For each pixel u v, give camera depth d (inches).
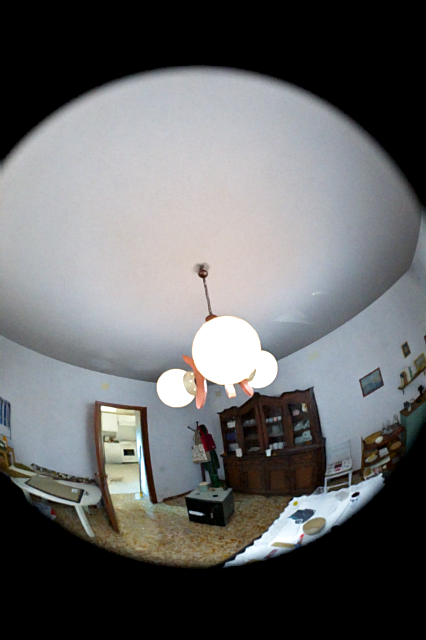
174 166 16.09
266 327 60.16
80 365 80.55
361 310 62.22
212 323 13.12
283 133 9.49
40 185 9.90
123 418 181.94
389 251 24.58
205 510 38.55
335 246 28.57
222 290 40.62
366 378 49.70
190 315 48.14
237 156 14.87
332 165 11.52
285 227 25.97
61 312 38.86
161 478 70.85
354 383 55.82
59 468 32.67
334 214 21.11
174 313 46.50
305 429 61.34
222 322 12.72
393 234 17.80
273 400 85.33
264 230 26.86
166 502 54.92
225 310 47.90
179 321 50.15
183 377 21.90
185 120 9.21
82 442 56.41
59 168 9.57
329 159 10.66
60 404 60.62
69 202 15.93
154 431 94.07
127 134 9.60
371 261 30.88
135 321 47.65
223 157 15.16
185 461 91.18
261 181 18.40
